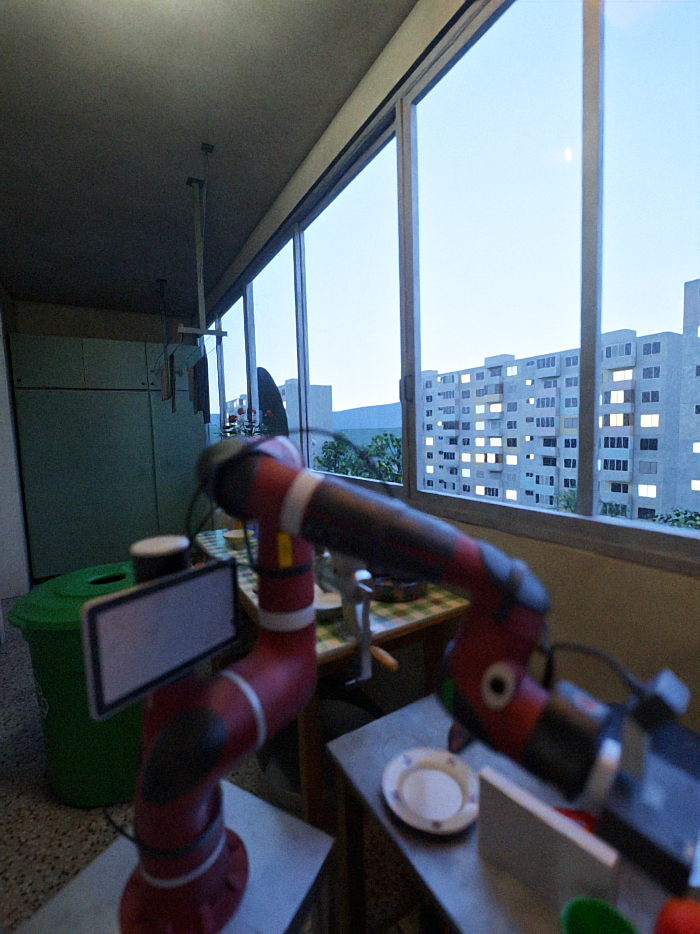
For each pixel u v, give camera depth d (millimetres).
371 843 1264
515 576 461
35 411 3500
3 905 1107
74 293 3678
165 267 3181
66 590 1455
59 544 3645
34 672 1395
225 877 678
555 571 982
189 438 4162
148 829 592
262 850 750
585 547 935
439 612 1136
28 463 3496
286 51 1392
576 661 951
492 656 458
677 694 354
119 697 564
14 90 1502
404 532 486
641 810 354
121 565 1725
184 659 648
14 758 1635
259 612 739
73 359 3620
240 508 537
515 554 1079
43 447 3544
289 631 718
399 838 665
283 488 519
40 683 1375
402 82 1348
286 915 645
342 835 873
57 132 1725
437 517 1336
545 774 404
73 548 3702
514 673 442
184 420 4127
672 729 695
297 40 1353
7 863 1221
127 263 3081
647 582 811
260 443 547
